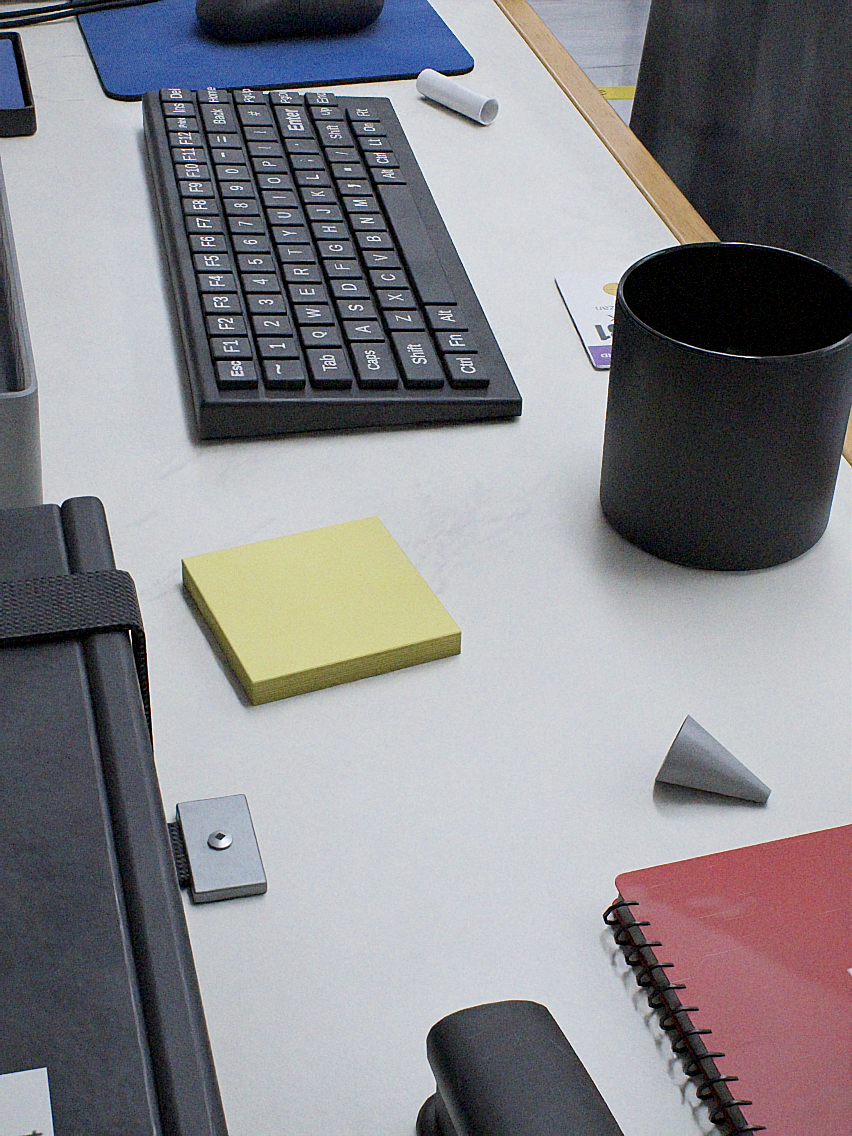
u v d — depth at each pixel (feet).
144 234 3.033
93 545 1.793
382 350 2.630
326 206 2.984
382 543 2.317
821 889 1.862
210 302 2.690
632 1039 1.756
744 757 2.074
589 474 2.514
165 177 3.045
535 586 2.312
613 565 2.352
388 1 3.870
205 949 1.828
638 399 2.267
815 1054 1.698
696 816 1.997
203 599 2.221
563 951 1.840
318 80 3.528
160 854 1.471
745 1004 1.742
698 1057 1.693
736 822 1.991
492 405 2.587
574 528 2.413
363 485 2.477
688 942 1.801
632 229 3.100
